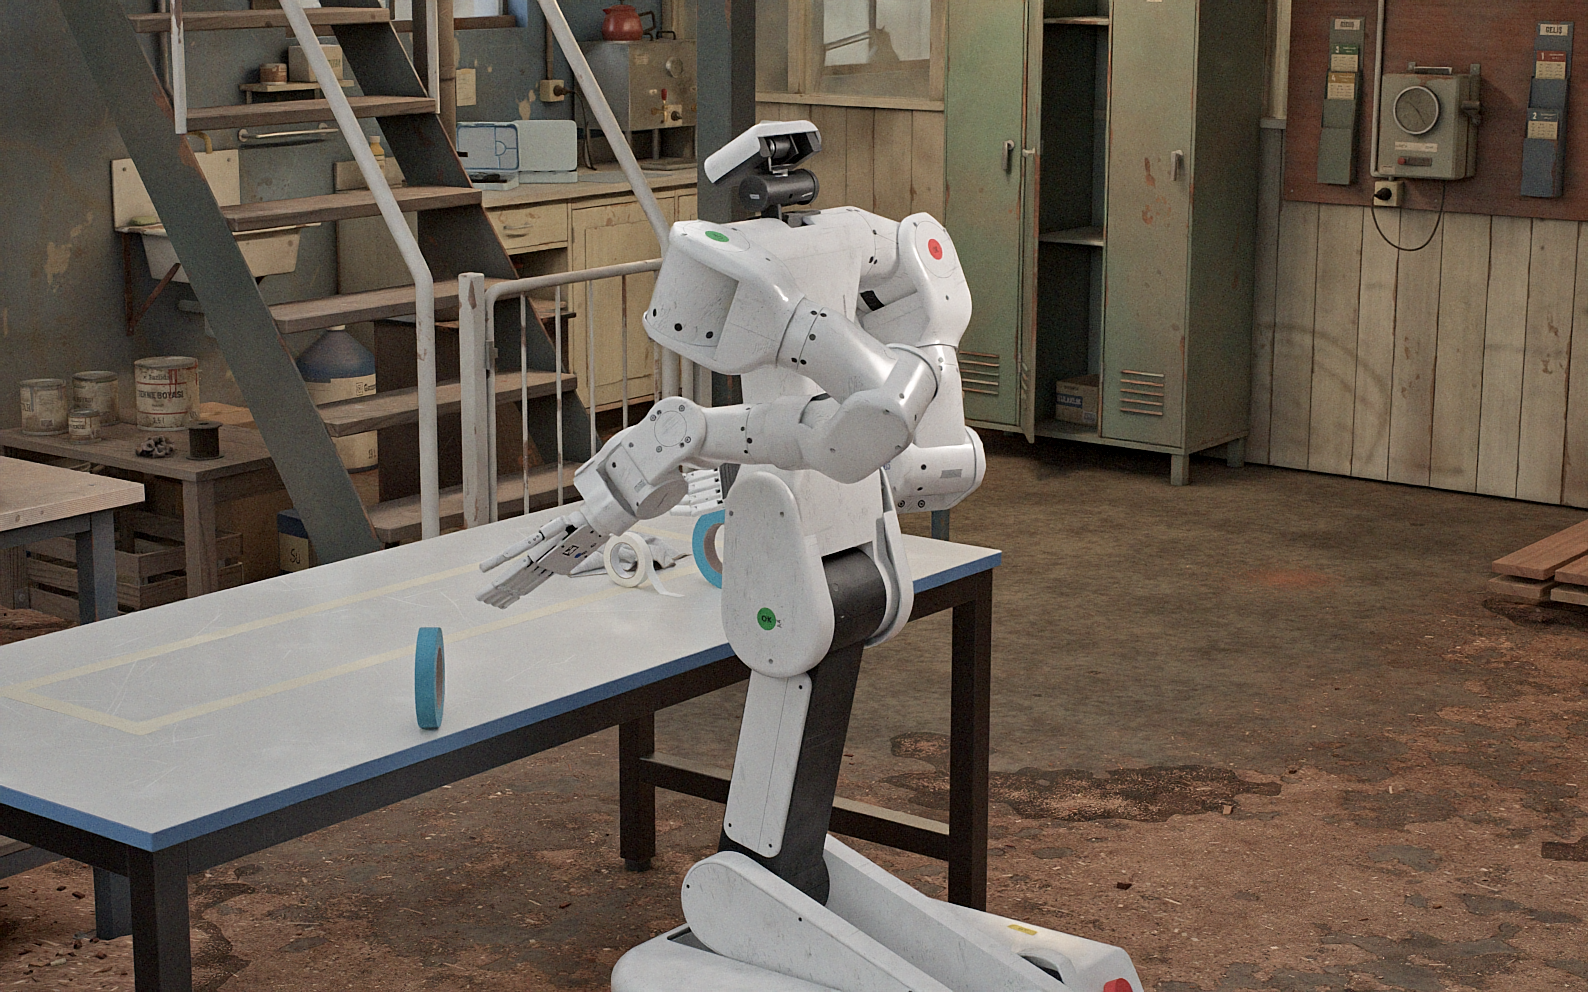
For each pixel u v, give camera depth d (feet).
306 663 12.063
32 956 14.603
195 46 26.357
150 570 21.150
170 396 21.768
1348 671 20.278
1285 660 20.579
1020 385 27.848
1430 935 15.021
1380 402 26.866
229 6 26.630
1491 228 25.858
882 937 11.609
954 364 11.491
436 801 17.297
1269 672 20.252
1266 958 14.689
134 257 26.094
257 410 19.421
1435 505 26.001
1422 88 25.381
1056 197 27.934
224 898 15.587
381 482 23.198
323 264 28.067
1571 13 24.967
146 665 12.030
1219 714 19.185
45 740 10.934
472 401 18.094
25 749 10.816
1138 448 27.082
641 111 30.325
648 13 30.566
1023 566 23.558
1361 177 26.535
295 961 14.647
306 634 12.550
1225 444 28.034
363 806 10.724
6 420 25.153
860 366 10.202
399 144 21.738
